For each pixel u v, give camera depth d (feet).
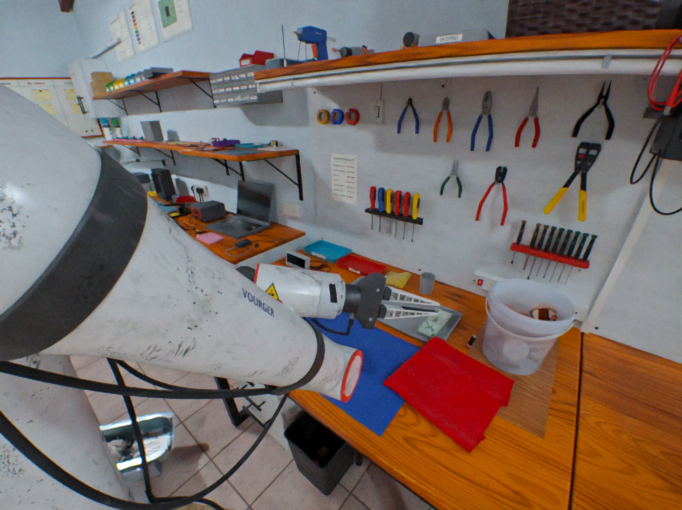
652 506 1.504
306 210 4.990
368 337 2.845
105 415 4.644
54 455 0.624
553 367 2.488
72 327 0.311
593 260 2.633
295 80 2.924
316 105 3.887
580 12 1.484
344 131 3.784
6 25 7.090
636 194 2.245
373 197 3.784
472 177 3.030
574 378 2.376
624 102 2.066
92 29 7.662
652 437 1.878
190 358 0.501
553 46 1.584
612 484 1.631
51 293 0.278
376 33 3.068
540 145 2.538
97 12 7.053
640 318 2.561
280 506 3.593
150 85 5.576
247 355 0.620
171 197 7.442
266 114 4.643
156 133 7.537
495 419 2.059
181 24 5.042
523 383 2.340
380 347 2.722
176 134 6.840
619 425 1.976
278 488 3.785
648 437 1.880
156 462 3.586
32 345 0.301
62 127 0.335
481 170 2.945
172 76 4.672
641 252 2.373
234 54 4.534
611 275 2.553
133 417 0.961
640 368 2.449
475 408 2.127
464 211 3.234
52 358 0.620
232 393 0.815
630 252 2.394
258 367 0.687
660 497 1.541
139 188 0.390
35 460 0.454
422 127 3.138
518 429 1.985
